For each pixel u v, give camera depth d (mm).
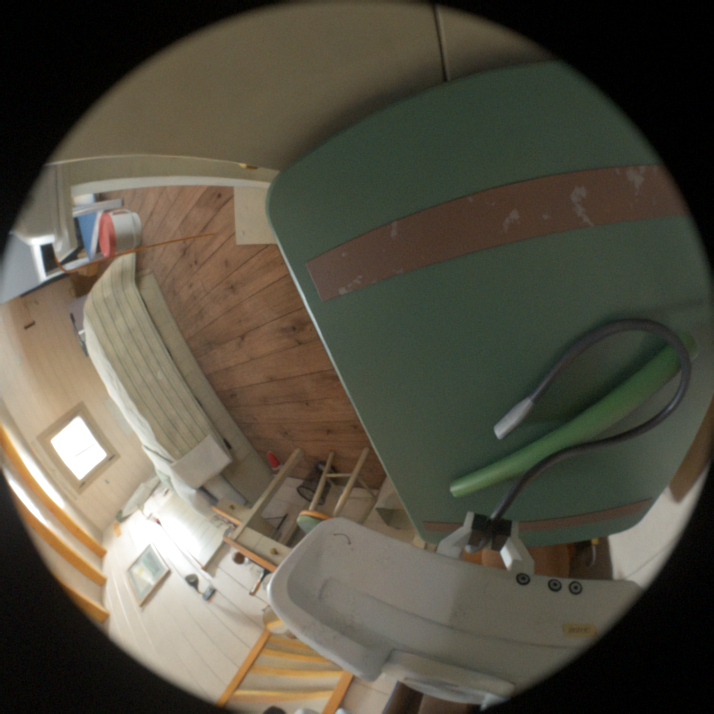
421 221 118
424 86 86
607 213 69
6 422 811
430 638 55
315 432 1348
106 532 1639
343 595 81
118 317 1014
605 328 94
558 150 66
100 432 2075
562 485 165
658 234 55
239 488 1585
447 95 73
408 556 99
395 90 89
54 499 1028
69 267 1128
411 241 126
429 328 151
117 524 1744
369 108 105
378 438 222
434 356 159
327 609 72
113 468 2122
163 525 1570
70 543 915
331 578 91
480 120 76
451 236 116
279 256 869
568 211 81
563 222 85
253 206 779
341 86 77
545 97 51
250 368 1291
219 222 884
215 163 400
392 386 185
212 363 1446
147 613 728
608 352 104
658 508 156
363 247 139
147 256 1221
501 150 81
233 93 57
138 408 1126
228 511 1268
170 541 1428
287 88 67
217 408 1593
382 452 230
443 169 99
